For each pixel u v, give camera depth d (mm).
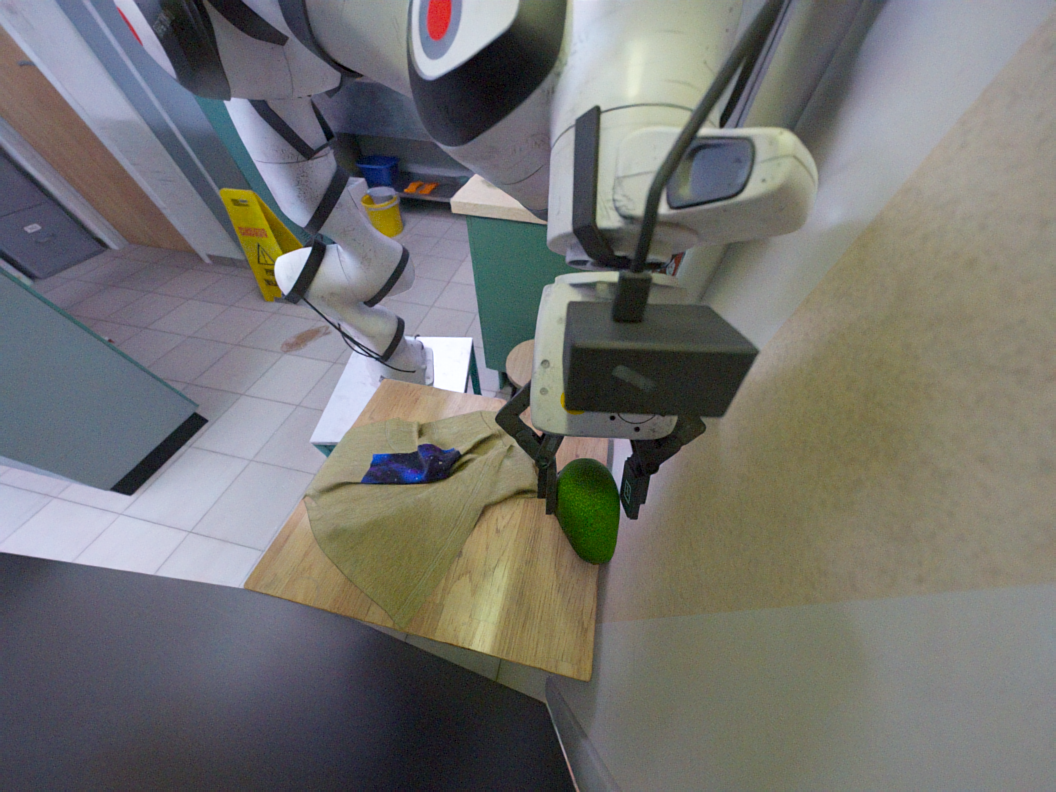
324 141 458
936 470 99
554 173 162
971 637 84
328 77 371
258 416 1539
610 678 386
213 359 1766
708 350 104
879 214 136
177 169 1845
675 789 206
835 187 165
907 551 102
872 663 106
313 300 589
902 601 101
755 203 112
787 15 234
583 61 137
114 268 2299
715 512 221
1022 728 73
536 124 167
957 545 90
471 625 445
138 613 430
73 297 2075
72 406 1078
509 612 456
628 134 132
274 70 332
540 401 197
